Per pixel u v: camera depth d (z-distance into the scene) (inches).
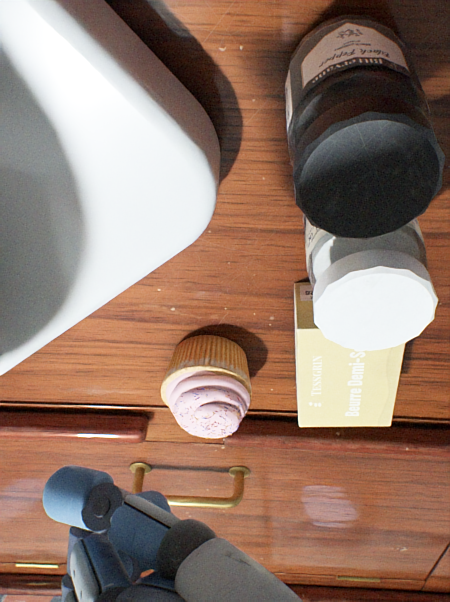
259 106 10.82
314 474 20.56
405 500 21.63
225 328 15.25
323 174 7.86
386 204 8.17
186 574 5.97
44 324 13.01
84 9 8.79
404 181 7.90
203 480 21.18
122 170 10.07
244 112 10.92
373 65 8.11
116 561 6.77
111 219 10.84
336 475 20.55
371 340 10.23
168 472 20.85
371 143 7.51
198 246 13.27
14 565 27.52
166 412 18.15
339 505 22.15
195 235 11.10
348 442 17.56
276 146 11.39
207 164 10.09
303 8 9.61
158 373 16.74
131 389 17.34
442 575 26.51
